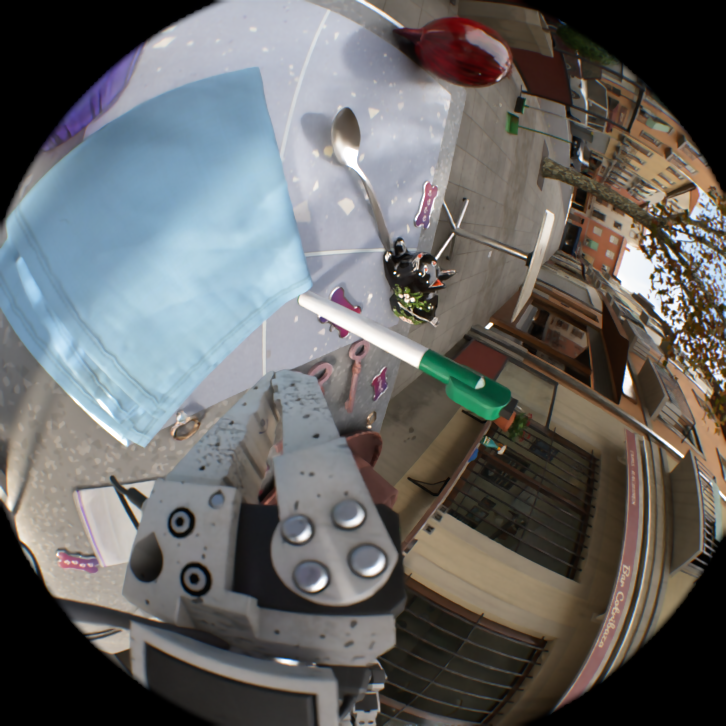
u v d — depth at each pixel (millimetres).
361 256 219
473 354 3437
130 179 65
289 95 97
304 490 53
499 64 96
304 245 169
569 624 916
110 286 81
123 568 126
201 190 96
